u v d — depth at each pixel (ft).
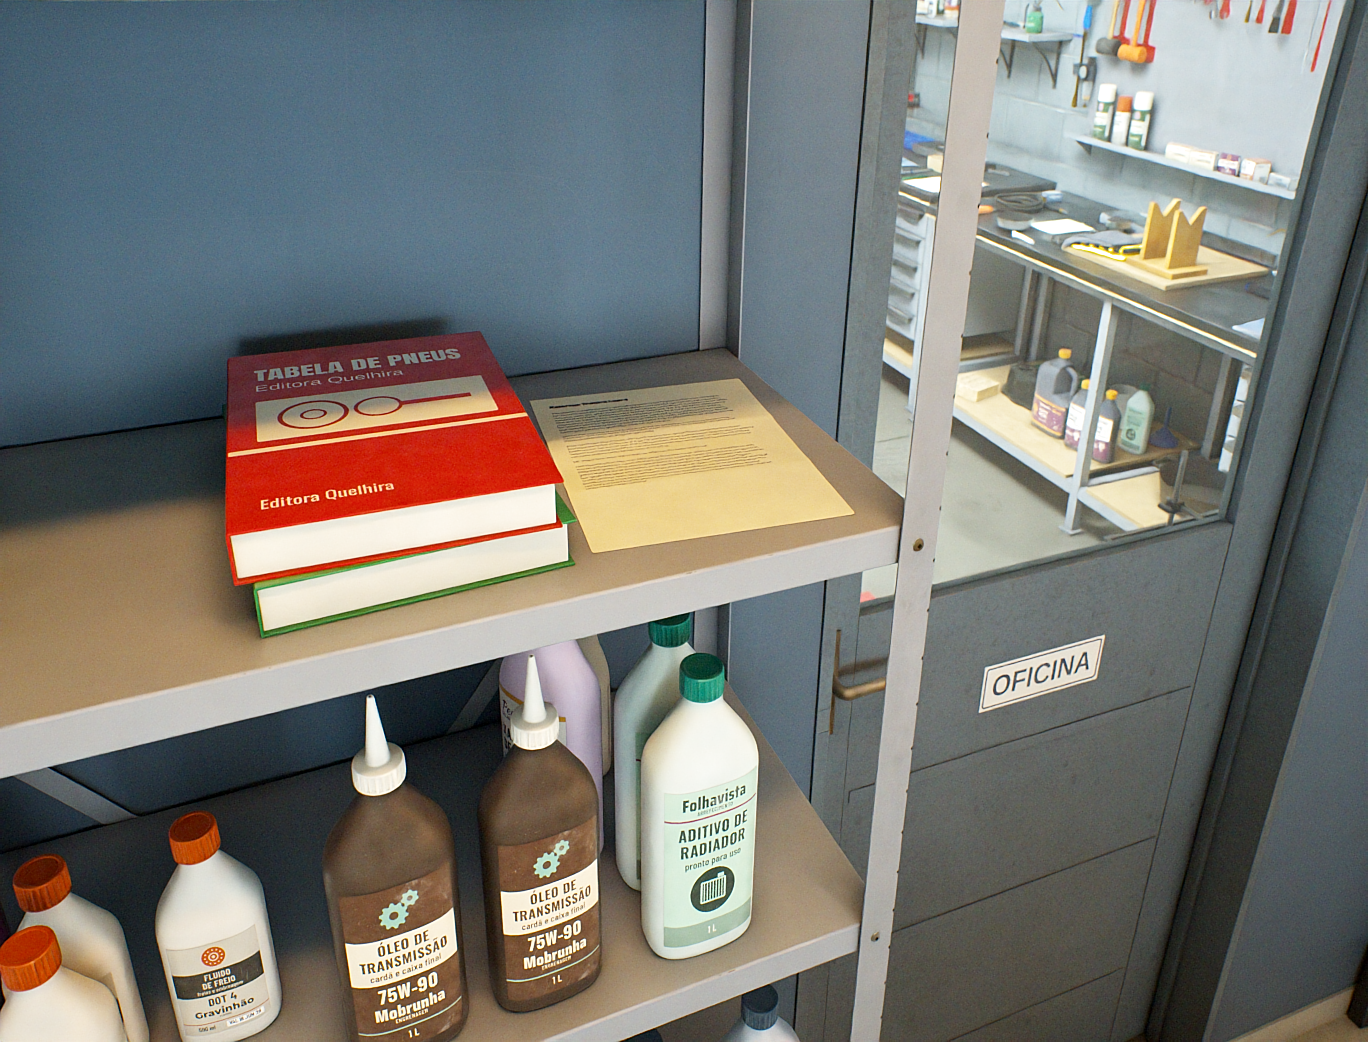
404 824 2.596
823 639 4.513
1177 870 7.027
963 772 5.819
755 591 2.595
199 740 3.594
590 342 3.594
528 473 2.412
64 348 2.991
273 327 3.184
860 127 3.685
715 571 2.524
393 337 3.331
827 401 4.069
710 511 2.745
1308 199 5.227
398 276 3.267
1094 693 5.997
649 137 3.408
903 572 2.742
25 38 2.698
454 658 2.334
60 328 2.969
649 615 2.497
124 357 3.059
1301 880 6.933
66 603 2.362
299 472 2.401
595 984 3.050
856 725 5.358
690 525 2.681
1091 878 6.682
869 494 2.839
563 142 3.308
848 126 3.666
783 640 4.445
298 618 2.287
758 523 2.694
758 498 2.808
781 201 3.674
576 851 2.807
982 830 6.076
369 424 2.624
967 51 2.244
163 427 3.136
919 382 2.528
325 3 2.919
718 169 3.525
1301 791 6.515
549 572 2.489
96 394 3.067
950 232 2.400
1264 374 5.590
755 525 2.686
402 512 2.297
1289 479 5.936
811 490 2.850
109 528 2.639
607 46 3.251
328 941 3.168
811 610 4.443
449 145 3.181
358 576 2.309
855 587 4.998
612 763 3.817
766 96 3.509
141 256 2.978
